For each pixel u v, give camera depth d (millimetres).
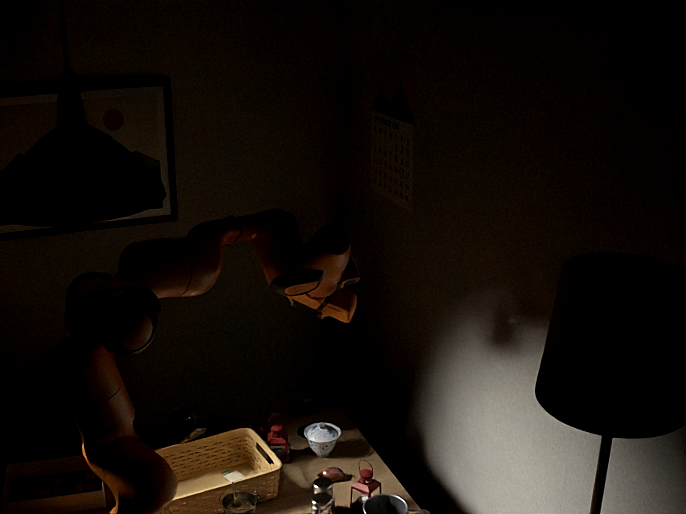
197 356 2792
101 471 1491
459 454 2198
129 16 2348
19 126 2317
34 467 2031
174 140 2522
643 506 1468
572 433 1672
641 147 1362
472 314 2031
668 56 1265
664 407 1156
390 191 2406
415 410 2447
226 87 2527
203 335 2775
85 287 1395
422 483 2466
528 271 1761
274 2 2492
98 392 1377
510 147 1763
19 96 2289
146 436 2820
